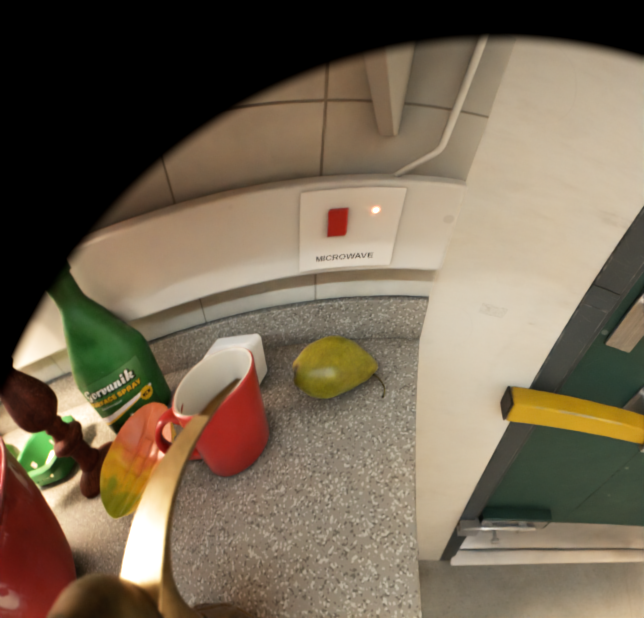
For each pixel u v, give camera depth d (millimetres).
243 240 124
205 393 196
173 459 87
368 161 113
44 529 85
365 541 271
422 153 117
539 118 90
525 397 456
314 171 105
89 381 111
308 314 266
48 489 136
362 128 80
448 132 92
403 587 270
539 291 308
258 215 108
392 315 305
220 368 190
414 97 63
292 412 280
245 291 202
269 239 136
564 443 690
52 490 140
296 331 283
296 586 244
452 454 640
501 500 921
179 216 69
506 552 1314
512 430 581
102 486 148
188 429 93
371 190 125
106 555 173
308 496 266
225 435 195
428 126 91
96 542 168
